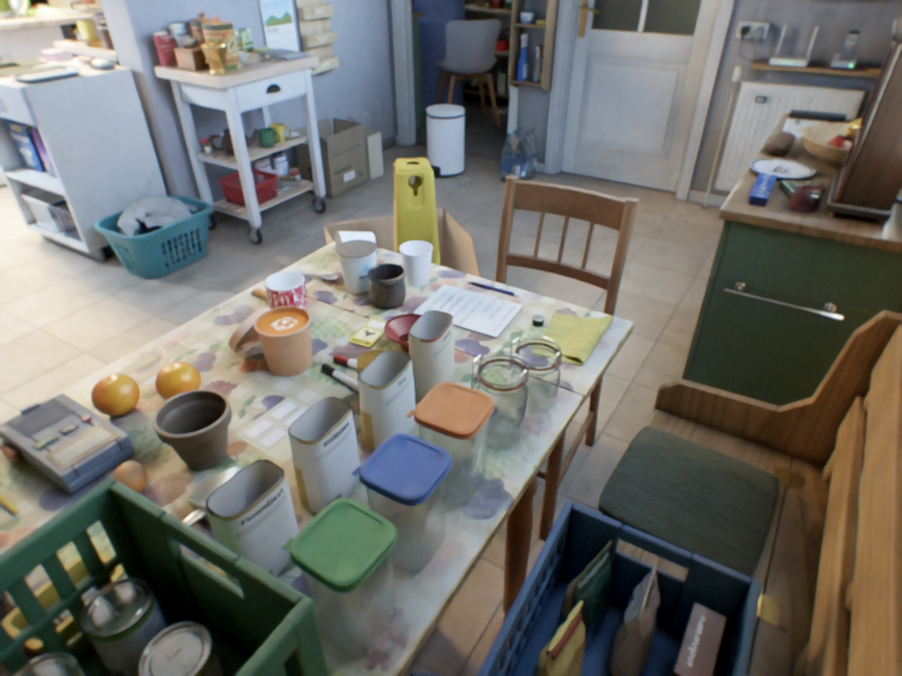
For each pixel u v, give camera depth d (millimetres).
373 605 796
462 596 1624
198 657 647
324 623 777
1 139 3140
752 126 3432
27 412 1040
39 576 838
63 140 2878
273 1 3539
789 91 3263
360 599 803
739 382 1719
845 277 1449
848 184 1413
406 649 749
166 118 3202
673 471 1328
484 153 4729
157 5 3002
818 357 1571
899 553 749
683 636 905
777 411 1385
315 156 3531
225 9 3312
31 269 3148
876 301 1440
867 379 1250
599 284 1735
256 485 824
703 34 3502
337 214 3746
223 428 953
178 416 999
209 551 614
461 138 4211
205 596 703
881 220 1412
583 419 2196
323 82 4063
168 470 993
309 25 3804
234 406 1122
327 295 1456
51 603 795
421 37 5485
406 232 1787
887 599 710
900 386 1012
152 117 3180
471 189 4095
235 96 2957
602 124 4046
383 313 1388
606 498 1270
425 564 846
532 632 1041
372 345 1283
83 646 723
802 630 1075
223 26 2870
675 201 3901
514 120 4255
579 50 3897
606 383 2367
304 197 3977
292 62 3164
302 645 569
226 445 1002
